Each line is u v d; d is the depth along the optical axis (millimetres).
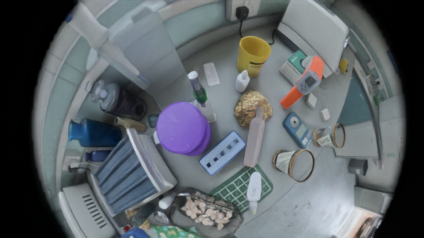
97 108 224
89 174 285
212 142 311
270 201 281
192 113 171
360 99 466
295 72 288
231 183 291
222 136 314
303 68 267
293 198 1076
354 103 563
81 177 267
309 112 322
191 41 300
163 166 268
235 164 302
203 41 327
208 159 245
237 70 345
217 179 296
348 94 600
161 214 236
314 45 246
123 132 317
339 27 104
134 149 187
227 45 363
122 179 189
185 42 304
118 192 185
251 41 262
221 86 336
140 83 300
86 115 192
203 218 269
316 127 314
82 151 238
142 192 189
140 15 126
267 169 298
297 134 284
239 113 297
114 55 97
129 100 232
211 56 355
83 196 181
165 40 246
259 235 997
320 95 333
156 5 128
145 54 240
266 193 284
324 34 175
